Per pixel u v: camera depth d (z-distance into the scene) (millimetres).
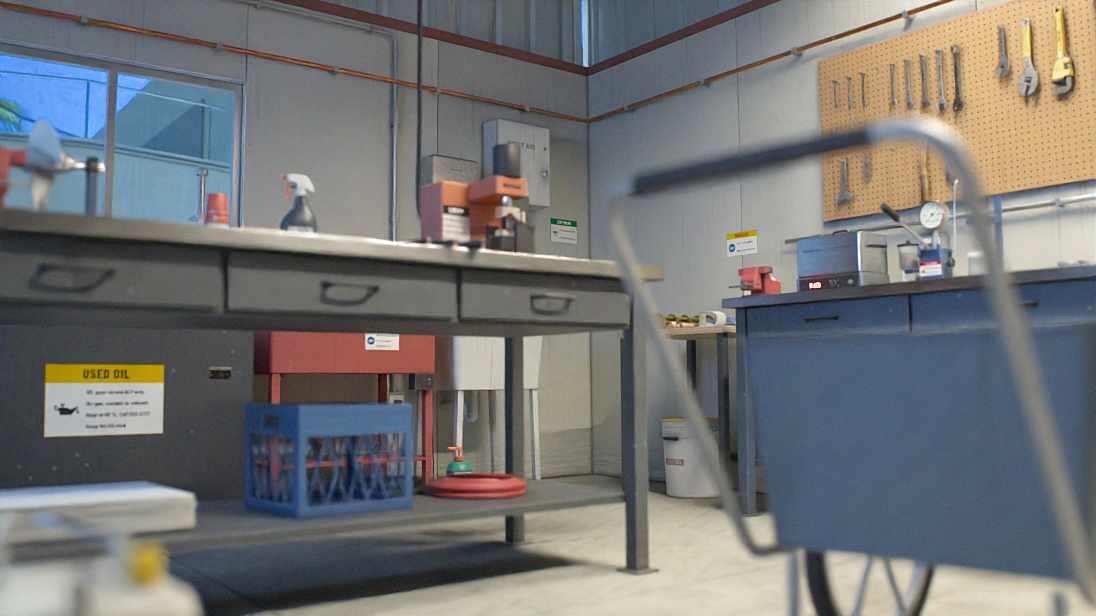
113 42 4120
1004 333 988
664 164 5256
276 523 2245
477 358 4539
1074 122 3468
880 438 1339
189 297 2005
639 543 2748
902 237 4062
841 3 4353
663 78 5288
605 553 3056
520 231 2862
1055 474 1035
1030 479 1183
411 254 2294
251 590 2522
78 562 2891
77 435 3370
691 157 5092
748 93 4788
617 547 3164
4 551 764
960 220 3850
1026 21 3609
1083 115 3442
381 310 2285
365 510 2416
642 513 2762
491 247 2939
